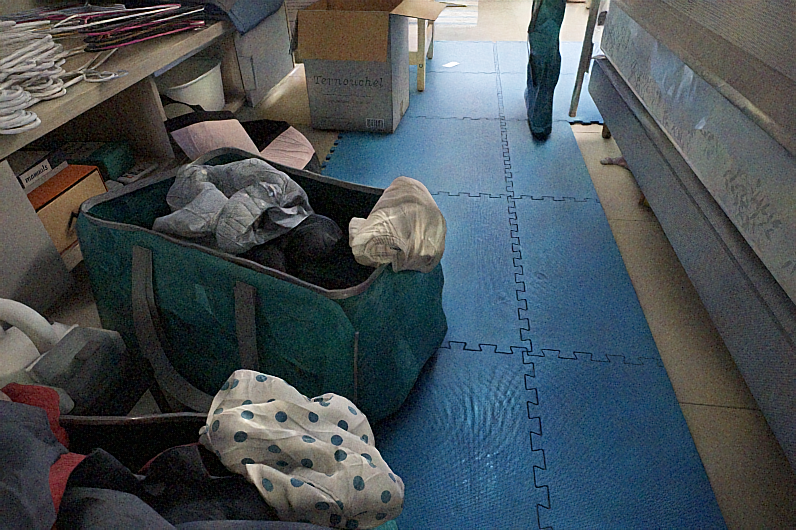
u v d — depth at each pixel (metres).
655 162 1.071
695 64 0.802
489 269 1.133
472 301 1.047
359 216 0.963
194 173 0.847
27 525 0.274
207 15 1.331
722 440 0.783
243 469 0.406
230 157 1.034
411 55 2.047
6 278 0.740
